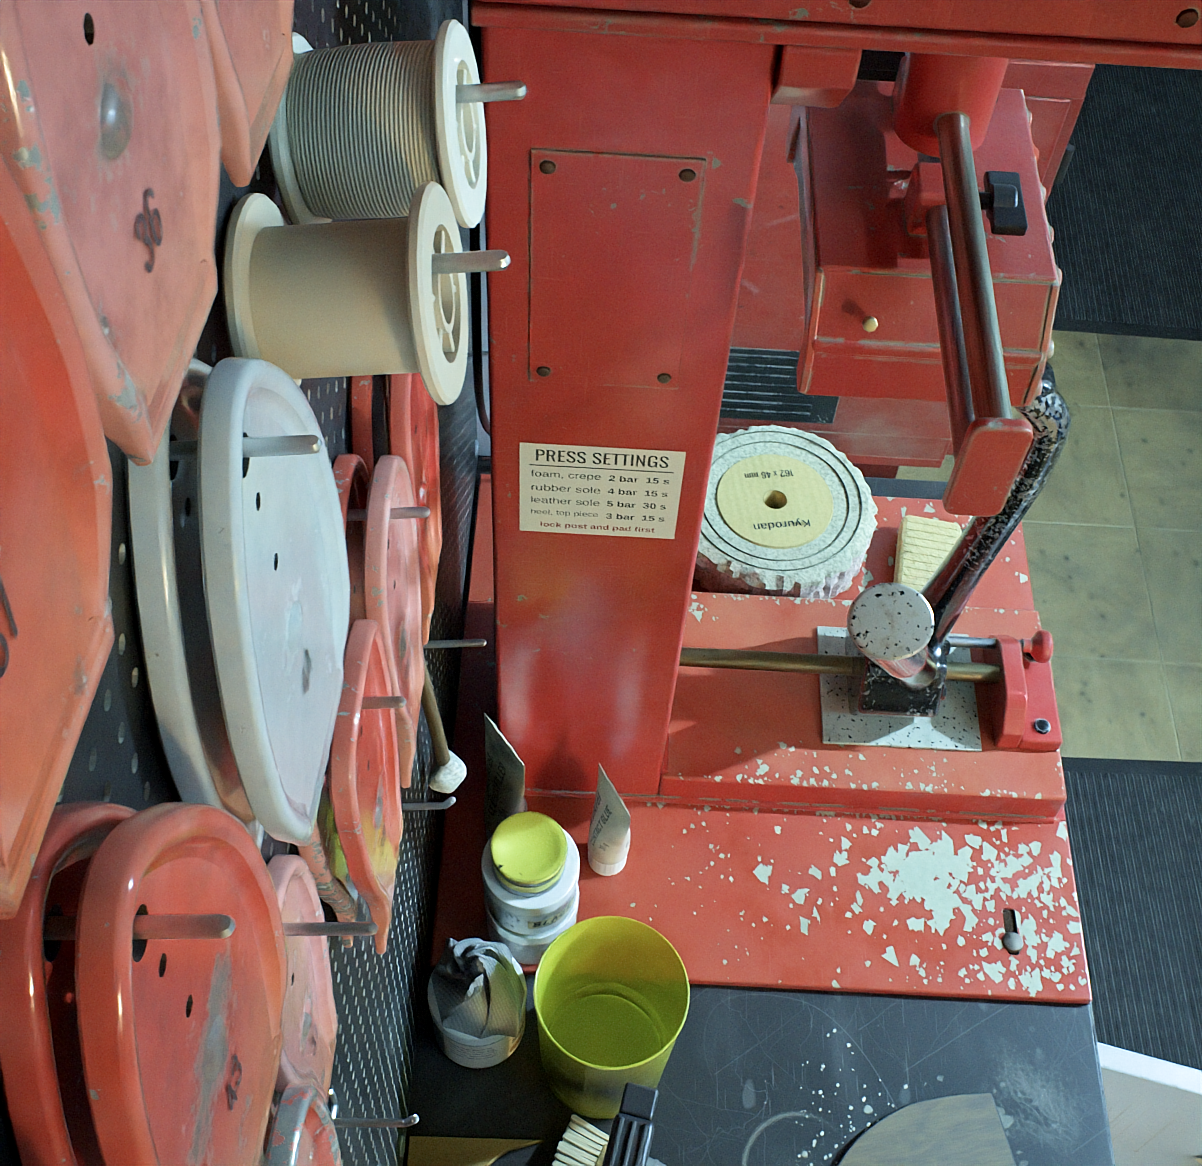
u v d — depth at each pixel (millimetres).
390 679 549
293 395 340
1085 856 2031
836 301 706
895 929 1057
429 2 762
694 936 1048
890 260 703
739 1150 977
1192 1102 1059
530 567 876
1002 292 704
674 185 643
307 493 377
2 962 238
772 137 1739
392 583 572
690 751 1093
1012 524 943
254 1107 343
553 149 632
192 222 252
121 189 217
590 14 572
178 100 241
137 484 297
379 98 397
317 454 373
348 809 484
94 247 207
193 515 333
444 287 388
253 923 335
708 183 643
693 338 719
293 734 372
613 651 946
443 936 1040
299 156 403
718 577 1184
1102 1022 1903
